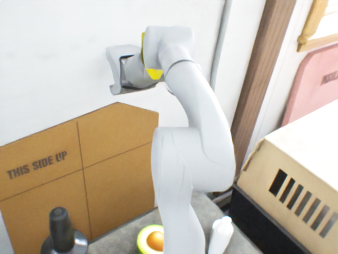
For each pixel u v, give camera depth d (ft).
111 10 2.389
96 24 2.380
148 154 3.482
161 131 1.016
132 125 3.130
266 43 3.571
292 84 4.786
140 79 2.017
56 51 2.311
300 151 2.671
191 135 1.013
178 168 0.964
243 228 3.395
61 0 2.135
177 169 0.964
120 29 2.524
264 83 4.023
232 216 3.482
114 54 2.274
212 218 2.600
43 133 2.587
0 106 2.289
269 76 4.002
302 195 2.611
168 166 0.961
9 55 2.132
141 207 3.882
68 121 2.686
